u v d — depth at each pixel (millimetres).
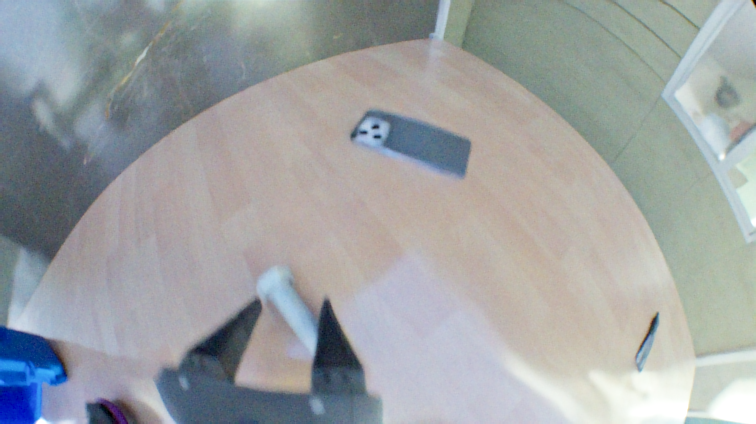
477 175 283
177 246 222
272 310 199
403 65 420
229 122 325
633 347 154
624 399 113
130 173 277
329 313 171
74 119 124
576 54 581
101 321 152
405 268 224
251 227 239
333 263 224
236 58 312
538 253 234
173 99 282
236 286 207
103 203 245
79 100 116
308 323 175
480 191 271
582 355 169
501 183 280
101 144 206
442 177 278
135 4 97
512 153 309
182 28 198
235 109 342
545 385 160
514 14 692
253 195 258
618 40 340
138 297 185
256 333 187
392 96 357
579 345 176
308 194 260
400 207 256
